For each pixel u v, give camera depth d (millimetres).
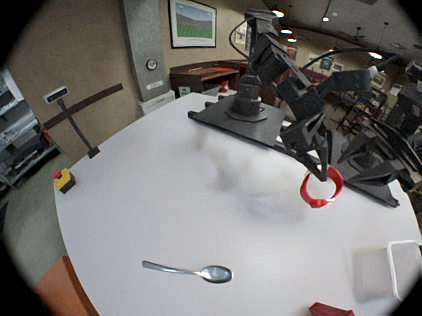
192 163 414
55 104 467
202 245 241
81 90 607
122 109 1016
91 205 268
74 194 279
